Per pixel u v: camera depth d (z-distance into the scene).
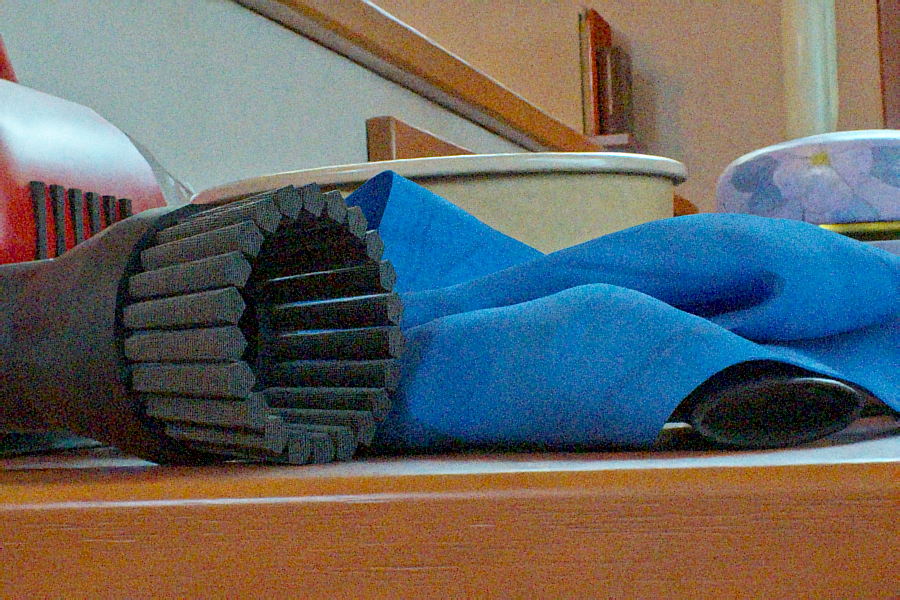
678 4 4.488
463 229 0.428
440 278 0.422
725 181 0.512
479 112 1.408
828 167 0.483
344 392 0.347
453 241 0.426
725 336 0.309
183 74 0.902
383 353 0.348
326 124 1.106
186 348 0.316
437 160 0.458
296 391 0.354
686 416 0.307
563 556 0.266
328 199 0.336
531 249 0.434
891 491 0.253
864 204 0.480
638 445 0.312
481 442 0.334
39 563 0.290
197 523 0.283
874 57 4.346
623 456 0.299
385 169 0.459
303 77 1.071
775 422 0.336
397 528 0.273
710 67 4.459
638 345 0.311
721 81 4.449
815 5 1.113
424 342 0.354
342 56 1.146
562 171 0.468
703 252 0.372
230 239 0.316
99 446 0.527
